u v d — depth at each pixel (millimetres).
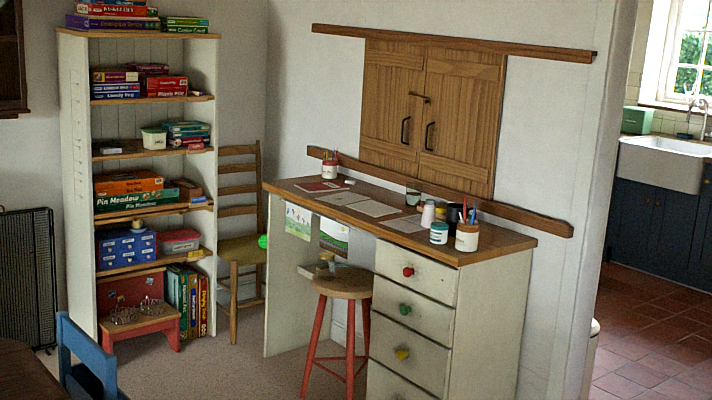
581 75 2667
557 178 2797
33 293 3665
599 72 2595
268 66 4193
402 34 3270
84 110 3272
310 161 3991
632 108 5481
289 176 4160
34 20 3385
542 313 2924
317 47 3828
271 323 3732
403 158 3372
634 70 5763
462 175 3109
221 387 3456
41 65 3448
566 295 2810
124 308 3707
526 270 2907
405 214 3121
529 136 2873
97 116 3636
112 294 3648
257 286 4376
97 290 3593
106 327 3514
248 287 4458
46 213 3617
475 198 3055
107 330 3488
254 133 4259
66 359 2224
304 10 3876
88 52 3539
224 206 4243
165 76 3530
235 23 4026
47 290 3706
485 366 2880
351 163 3646
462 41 3010
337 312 3962
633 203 5267
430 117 3226
